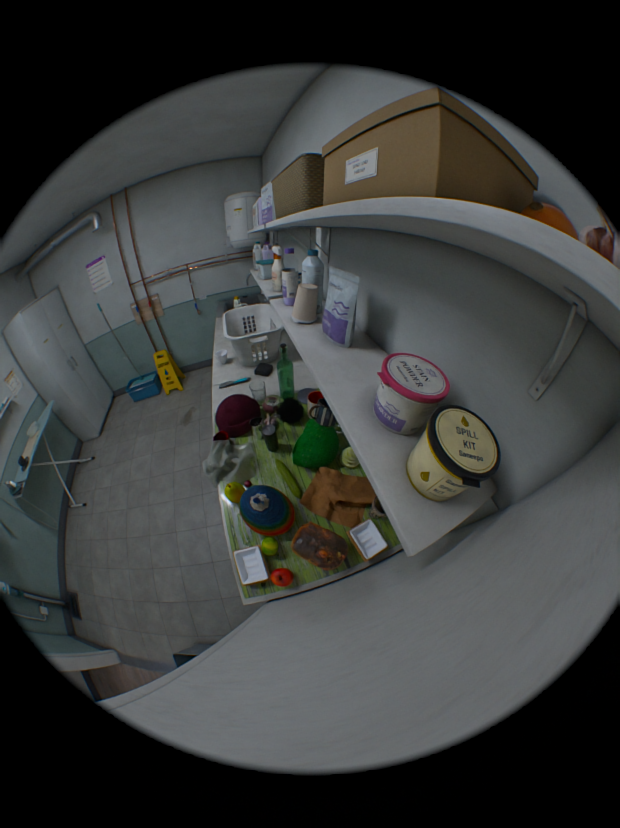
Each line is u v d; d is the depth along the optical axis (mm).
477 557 168
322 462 751
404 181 98
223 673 77
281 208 433
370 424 393
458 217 75
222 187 1096
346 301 473
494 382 279
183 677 57
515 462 256
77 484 1403
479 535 243
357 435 376
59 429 1345
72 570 760
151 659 514
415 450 305
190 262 1636
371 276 514
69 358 1304
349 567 565
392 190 117
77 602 546
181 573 1126
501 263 177
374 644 100
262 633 196
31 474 743
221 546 1321
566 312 110
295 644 141
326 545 536
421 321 409
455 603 104
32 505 637
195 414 2165
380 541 587
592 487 62
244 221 1229
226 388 1097
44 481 923
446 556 256
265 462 816
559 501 109
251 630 216
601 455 71
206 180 960
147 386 2185
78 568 812
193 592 1045
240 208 1120
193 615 918
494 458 218
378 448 359
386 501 296
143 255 1306
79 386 1511
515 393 240
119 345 1717
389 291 471
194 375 2626
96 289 1239
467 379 338
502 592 72
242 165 945
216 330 1582
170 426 2043
